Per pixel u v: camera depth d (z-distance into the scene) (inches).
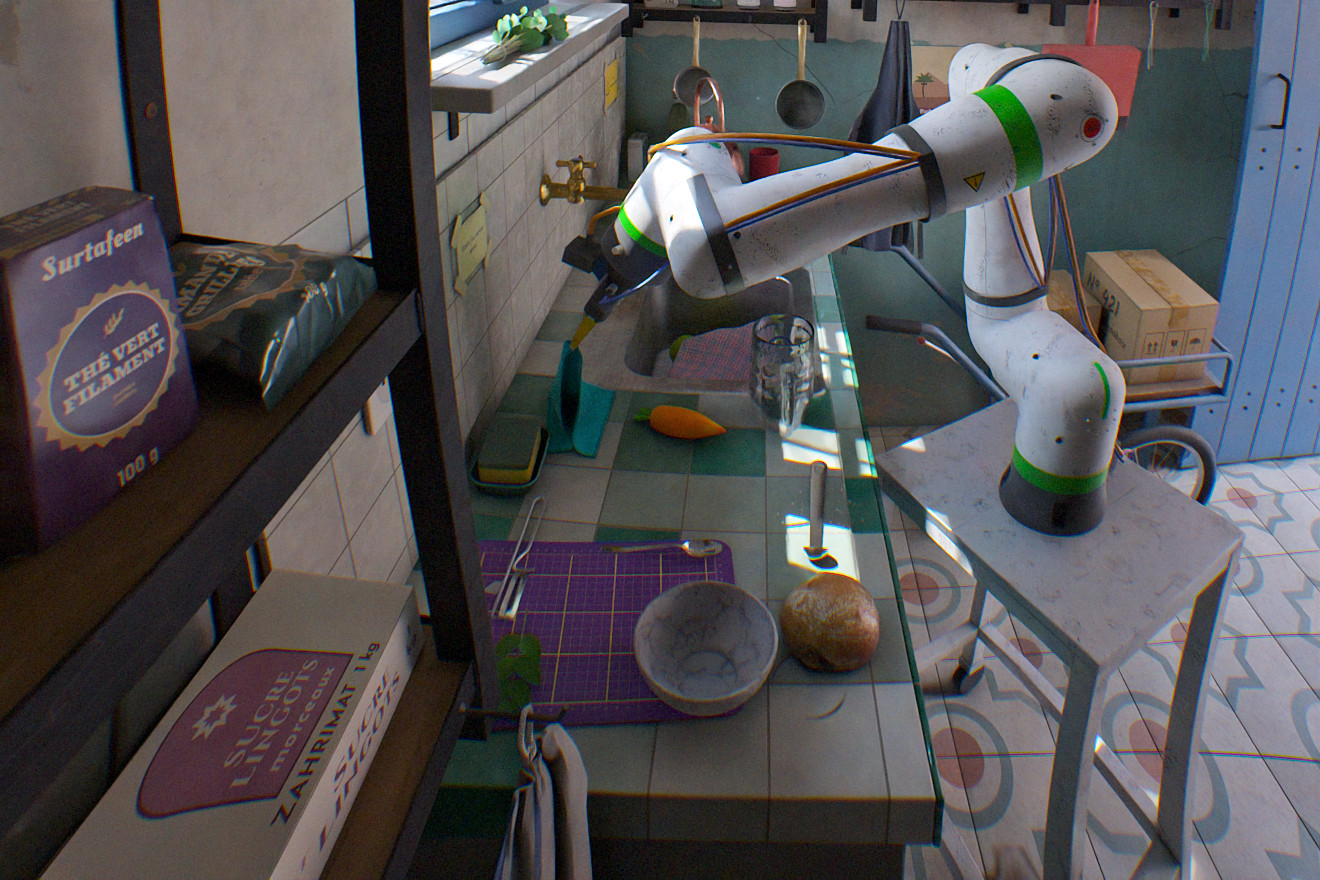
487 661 16.71
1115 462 37.05
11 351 6.95
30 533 7.24
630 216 33.73
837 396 41.12
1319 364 70.95
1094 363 33.85
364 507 23.05
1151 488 36.05
